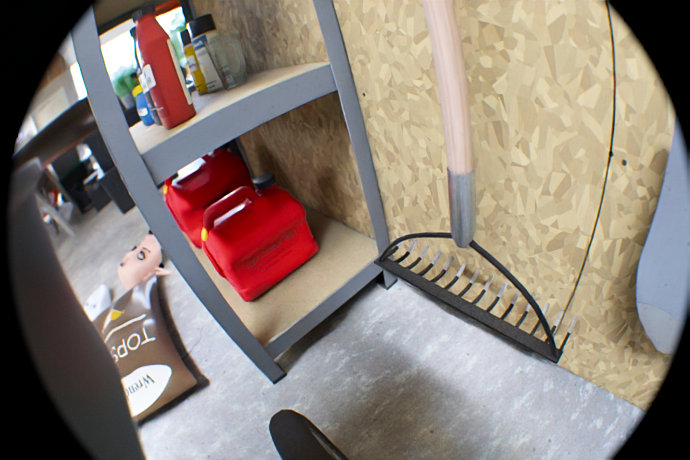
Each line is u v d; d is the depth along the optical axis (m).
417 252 0.679
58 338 0.084
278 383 0.650
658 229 0.185
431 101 0.424
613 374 0.372
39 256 0.093
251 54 0.707
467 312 0.462
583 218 0.328
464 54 0.334
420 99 0.437
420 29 0.354
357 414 0.559
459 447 0.450
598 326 0.375
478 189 0.454
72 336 0.101
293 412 0.400
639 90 0.178
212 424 0.577
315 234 0.849
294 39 0.553
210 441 0.539
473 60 0.330
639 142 0.211
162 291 1.002
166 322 0.872
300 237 0.723
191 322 0.853
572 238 0.357
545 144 0.323
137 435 0.113
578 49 0.214
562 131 0.293
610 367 0.375
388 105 0.493
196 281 0.451
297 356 0.701
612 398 0.388
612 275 0.320
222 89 0.620
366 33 0.424
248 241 0.635
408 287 0.793
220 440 0.541
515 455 0.397
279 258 0.704
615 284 0.320
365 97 0.521
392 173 0.592
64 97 3.792
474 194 0.343
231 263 0.621
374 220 0.674
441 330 0.671
